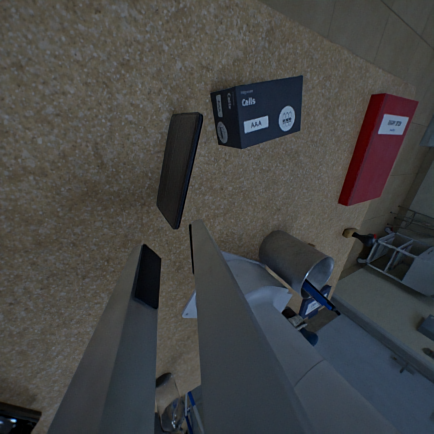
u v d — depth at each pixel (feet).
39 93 0.480
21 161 0.510
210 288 0.235
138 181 0.678
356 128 1.212
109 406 0.190
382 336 6.490
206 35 0.612
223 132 0.700
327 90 0.964
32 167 0.526
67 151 0.550
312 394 0.603
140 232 0.754
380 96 1.121
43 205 0.569
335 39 3.950
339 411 0.559
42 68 0.467
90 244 0.678
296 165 1.062
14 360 0.699
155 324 0.303
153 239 0.794
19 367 0.718
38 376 0.770
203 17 0.590
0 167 0.495
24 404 0.787
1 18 0.411
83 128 0.548
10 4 0.410
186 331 1.134
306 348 0.726
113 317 0.260
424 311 7.524
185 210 0.818
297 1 3.256
